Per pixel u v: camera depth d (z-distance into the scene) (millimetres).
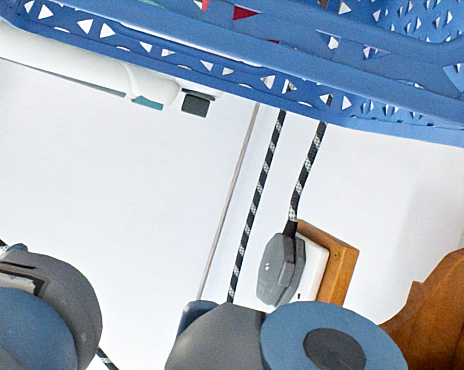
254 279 1279
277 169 1319
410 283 865
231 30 227
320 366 116
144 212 1430
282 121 811
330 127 1171
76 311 141
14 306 134
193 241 1450
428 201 877
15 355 130
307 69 230
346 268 650
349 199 1052
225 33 228
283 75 498
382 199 972
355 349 119
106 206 1417
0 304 134
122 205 1422
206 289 1461
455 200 831
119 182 1418
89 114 1400
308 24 230
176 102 1426
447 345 729
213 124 1441
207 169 1445
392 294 892
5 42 682
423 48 233
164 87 705
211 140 1442
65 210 1404
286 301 691
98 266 1422
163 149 1428
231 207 1458
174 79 710
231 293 815
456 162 848
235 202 1459
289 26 230
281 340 119
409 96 232
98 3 225
